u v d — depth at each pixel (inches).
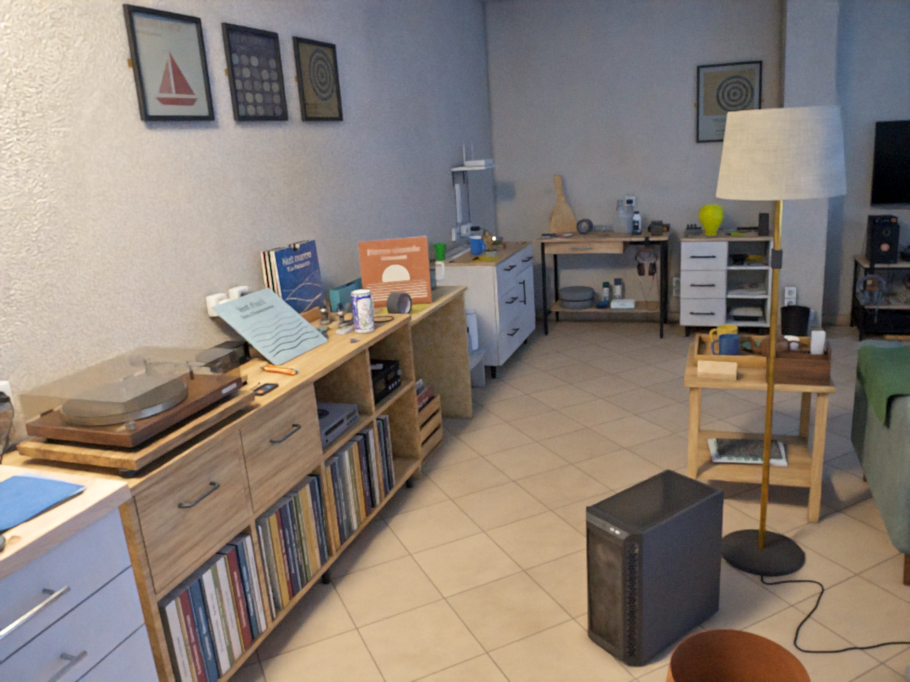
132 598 56.89
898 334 188.46
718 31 192.95
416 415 122.29
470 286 172.33
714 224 192.74
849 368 167.26
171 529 66.93
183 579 68.70
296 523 88.32
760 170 79.00
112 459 63.21
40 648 48.80
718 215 191.53
